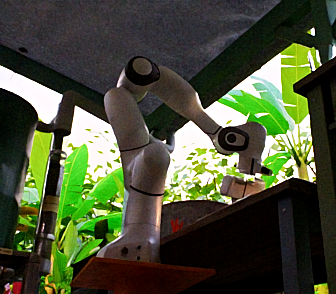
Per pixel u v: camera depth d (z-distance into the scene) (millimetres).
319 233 1181
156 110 3447
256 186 1745
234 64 2773
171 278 1373
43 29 3097
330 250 1006
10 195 2359
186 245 1551
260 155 1717
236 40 2787
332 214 1028
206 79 2957
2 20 3075
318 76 1151
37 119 2716
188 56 3143
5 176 2355
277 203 1217
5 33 3203
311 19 2604
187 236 1466
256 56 2910
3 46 3312
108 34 3064
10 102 2495
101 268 1272
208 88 2987
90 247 5760
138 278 1337
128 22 2951
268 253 1632
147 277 1346
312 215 1185
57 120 2709
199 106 1772
